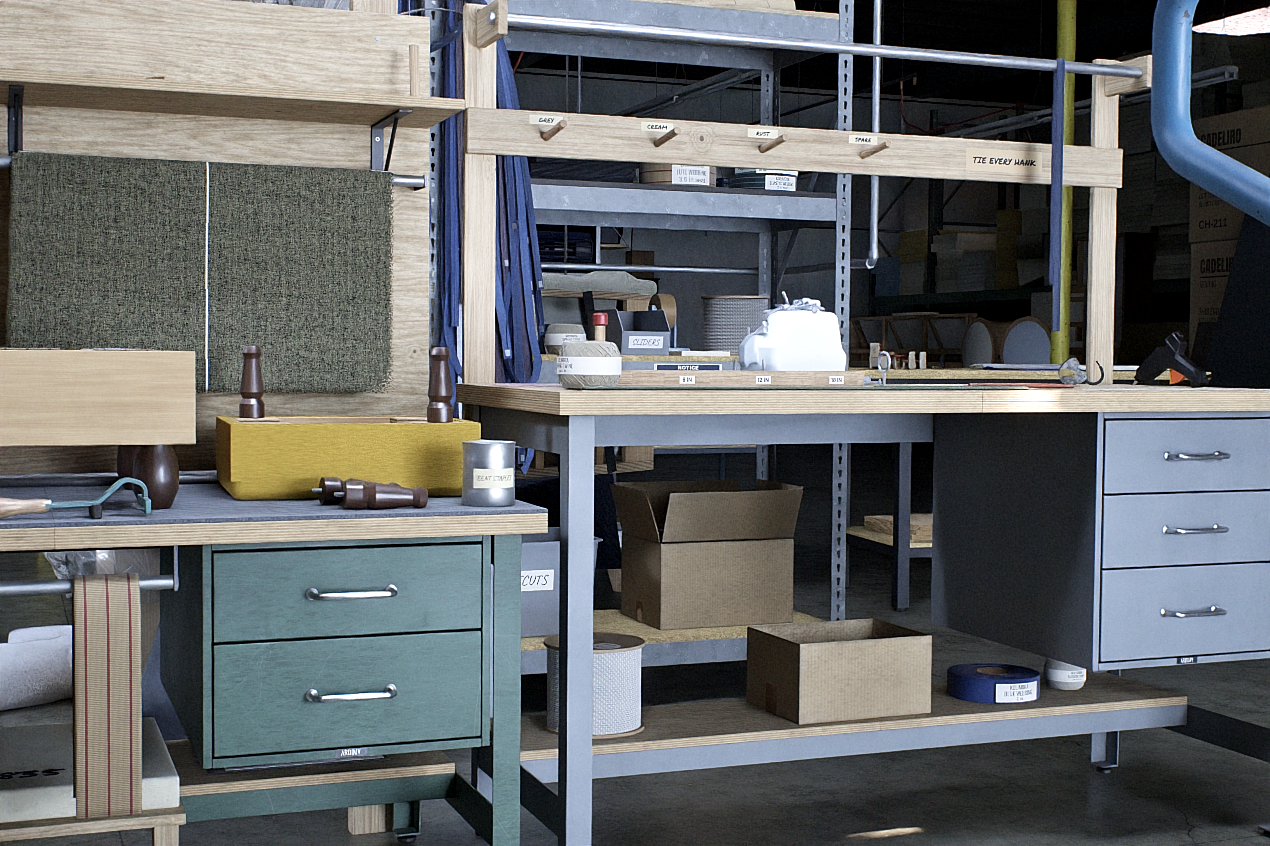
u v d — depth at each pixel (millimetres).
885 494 11279
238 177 3003
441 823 3335
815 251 22523
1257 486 3208
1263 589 3224
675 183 4446
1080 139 17096
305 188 3048
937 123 19967
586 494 2708
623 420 3350
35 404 2379
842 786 3647
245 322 3021
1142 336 12412
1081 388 3276
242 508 2505
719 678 4847
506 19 3098
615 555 6613
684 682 4784
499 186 4156
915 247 20264
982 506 3433
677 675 4886
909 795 3578
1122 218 16478
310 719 2460
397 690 2506
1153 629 3132
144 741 2849
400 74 3197
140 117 3026
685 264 21833
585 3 4268
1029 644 3280
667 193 4374
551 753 3031
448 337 4099
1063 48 9972
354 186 3081
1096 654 3092
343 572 2468
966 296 19279
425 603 2516
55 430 2391
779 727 3221
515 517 2524
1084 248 13623
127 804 2311
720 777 3716
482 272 3258
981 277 18968
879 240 21417
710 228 4957
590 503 2712
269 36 3103
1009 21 19524
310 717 2460
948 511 3556
